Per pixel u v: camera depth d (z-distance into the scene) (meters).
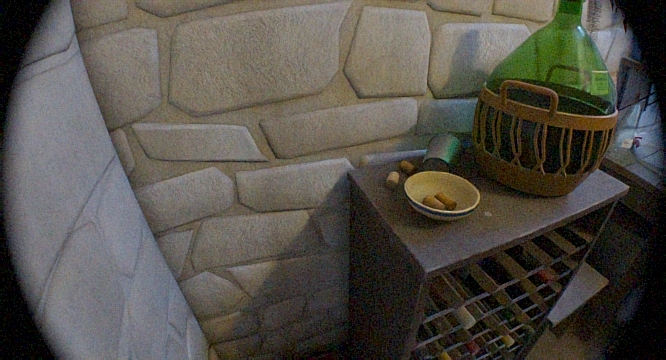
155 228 0.614
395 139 0.723
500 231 0.502
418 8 0.576
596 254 1.215
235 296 0.796
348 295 0.974
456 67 0.666
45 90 0.296
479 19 0.633
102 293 0.348
